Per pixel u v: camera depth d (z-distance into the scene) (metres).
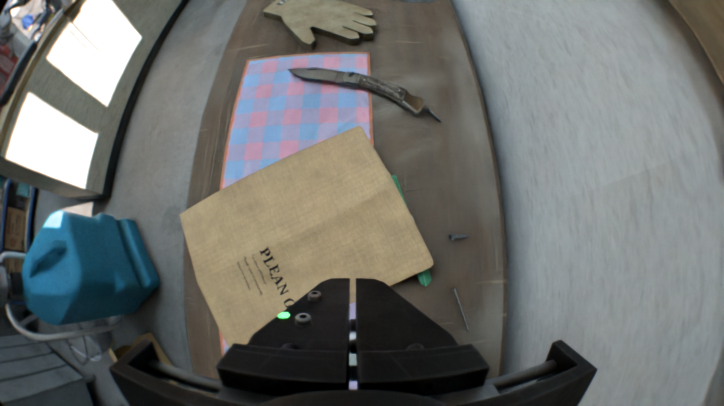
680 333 0.061
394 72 0.362
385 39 0.377
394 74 0.361
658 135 0.097
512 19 0.262
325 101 0.342
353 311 0.292
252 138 0.326
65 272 0.421
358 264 0.295
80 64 0.547
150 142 1.076
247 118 0.332
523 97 0.284
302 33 0.352
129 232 0.897
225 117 0.333
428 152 0.338
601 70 0.143
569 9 0.153
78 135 0.673
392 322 0.088
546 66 0.223
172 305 0.929
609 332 0.140
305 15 0.362
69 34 0.377
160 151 1.069
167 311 0.919
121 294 0.689
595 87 0.158
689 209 0.072
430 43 0.381
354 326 0.100
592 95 0.164
